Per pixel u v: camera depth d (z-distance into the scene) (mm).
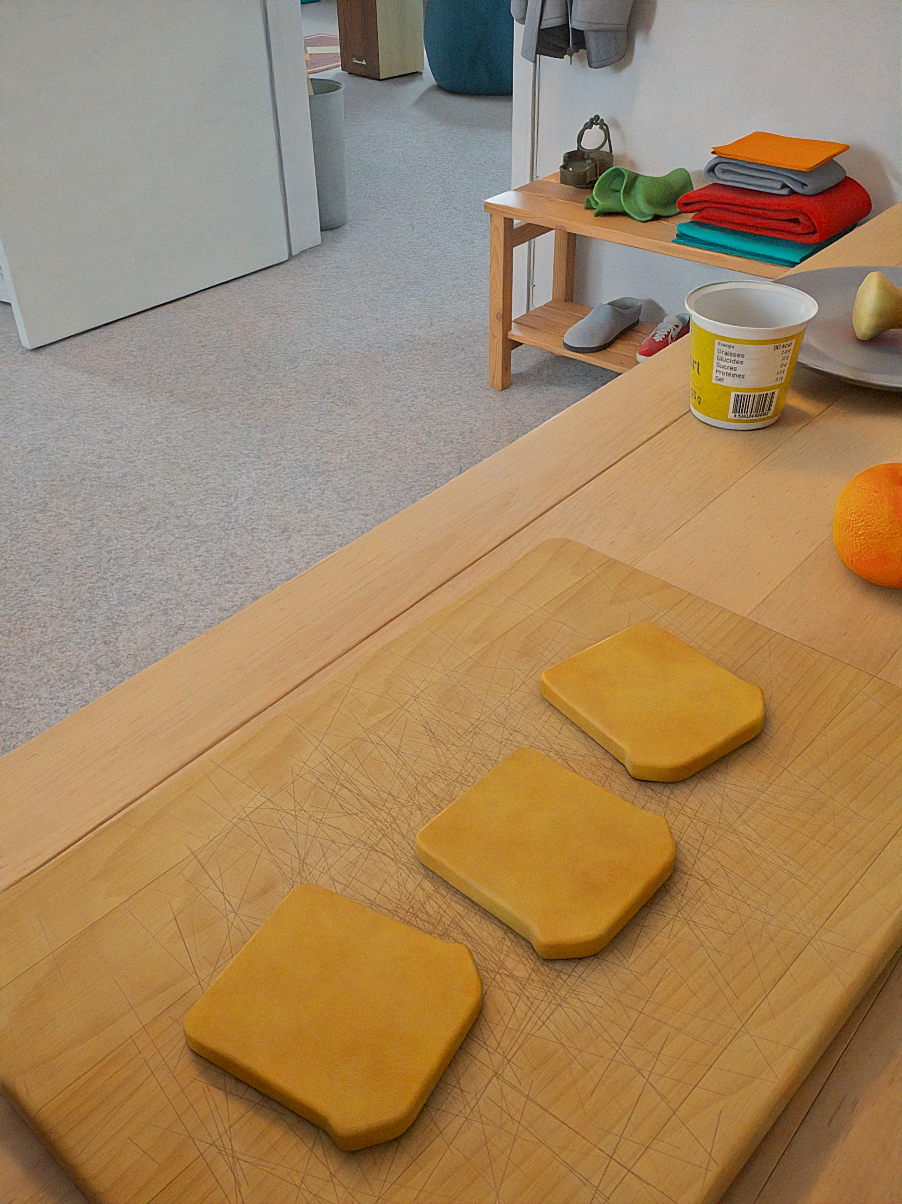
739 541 552
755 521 567
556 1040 316
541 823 368
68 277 2960
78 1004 328
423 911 352
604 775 399
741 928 345
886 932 344
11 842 402
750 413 636
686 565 536
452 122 4890
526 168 2765
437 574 533
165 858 371
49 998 330
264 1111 300
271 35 3188
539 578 498
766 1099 301
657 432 646
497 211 2486
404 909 353
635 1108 300
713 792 391
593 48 2420
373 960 327
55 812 413
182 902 357
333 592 523
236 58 3087
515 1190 283
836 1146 309
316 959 327
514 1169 287
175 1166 289
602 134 2608
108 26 2786
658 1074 307
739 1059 310
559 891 346
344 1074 298
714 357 622
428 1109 300
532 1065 310
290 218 3488
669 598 484
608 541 554
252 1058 302
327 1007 314
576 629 468
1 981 335
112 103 2869
